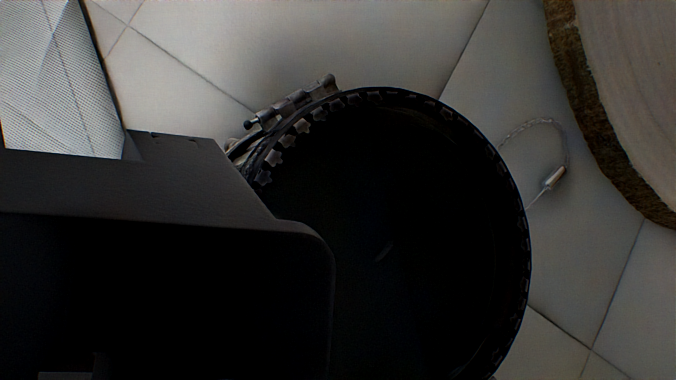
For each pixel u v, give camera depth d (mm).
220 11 315
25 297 73
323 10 332
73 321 76
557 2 368
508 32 368
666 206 371
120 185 81
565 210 372
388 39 343
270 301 84
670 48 381
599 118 365
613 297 378
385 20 343
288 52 325
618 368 376
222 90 312
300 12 328
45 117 281
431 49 351
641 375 381
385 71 341
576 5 360
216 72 312
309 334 88
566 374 364
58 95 283
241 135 314
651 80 374
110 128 290
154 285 78
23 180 76
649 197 374
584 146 379
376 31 341
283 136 230
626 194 384
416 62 347
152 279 77
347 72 334
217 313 82
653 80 374
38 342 75
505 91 364
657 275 391
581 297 371
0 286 72
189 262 78
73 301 75
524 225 259
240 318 83
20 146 278
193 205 81
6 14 279
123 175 83
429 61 350
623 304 380
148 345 80
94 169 83
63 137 283
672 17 383
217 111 311
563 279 368
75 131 285
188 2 310
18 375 76
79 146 286
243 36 318
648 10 377
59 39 285
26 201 72
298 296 85
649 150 369
